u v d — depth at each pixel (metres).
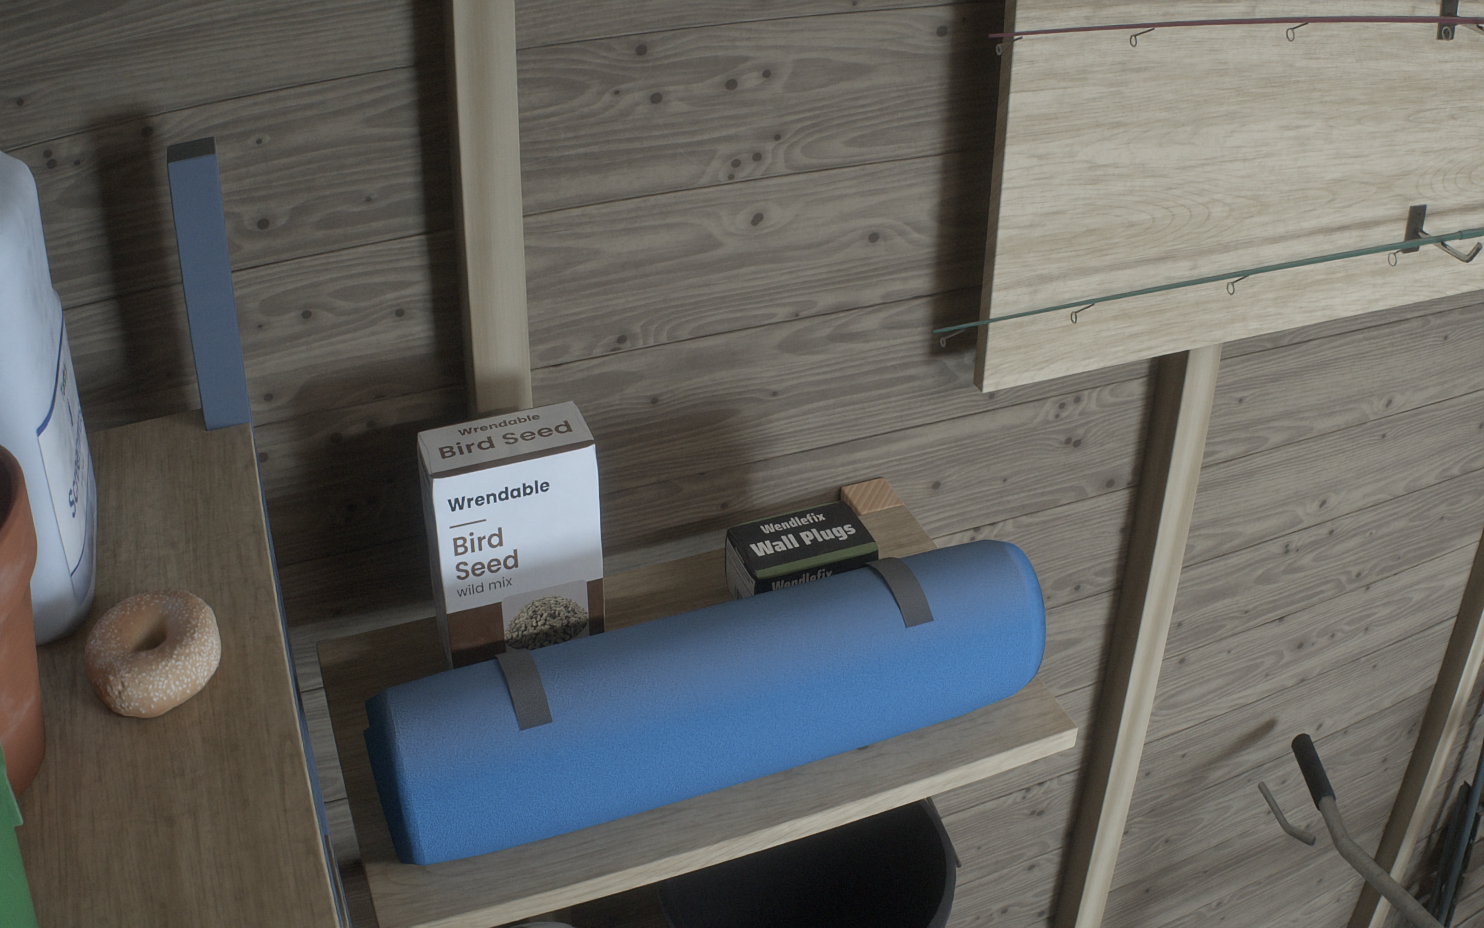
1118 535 1.505
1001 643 1.020
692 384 1.206
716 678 0.950
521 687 0.919
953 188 1.218
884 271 1.230
